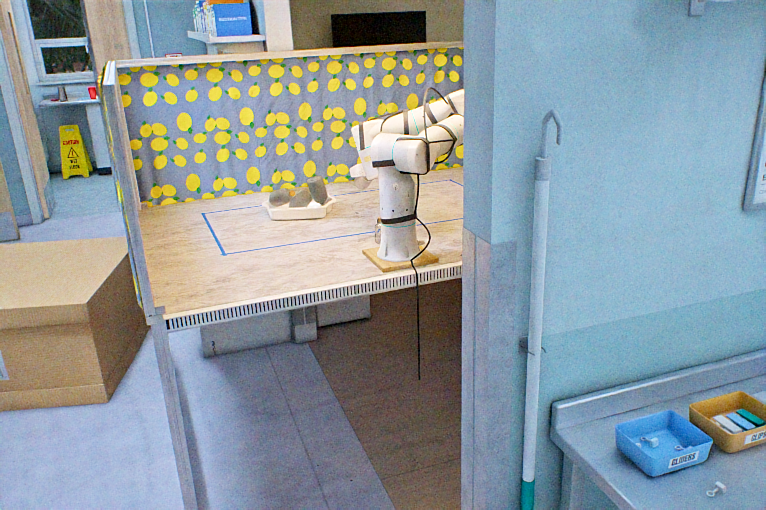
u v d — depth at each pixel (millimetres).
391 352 3522
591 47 1167
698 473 1259
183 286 2154
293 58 3135
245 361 3489
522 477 1428
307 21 4651
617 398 1433
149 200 3094
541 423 1422
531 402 1346
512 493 1461
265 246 2502
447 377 3260
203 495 2515
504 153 1176
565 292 1327
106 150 7855
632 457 1290
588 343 1393
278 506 2443
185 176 3123
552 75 1158
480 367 1355
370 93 3336
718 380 1528
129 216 1832
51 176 8015
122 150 1771
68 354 3064
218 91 3058
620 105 1227
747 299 1519
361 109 3340
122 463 2717
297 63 3147
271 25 3077
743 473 1254
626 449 1304
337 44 4699
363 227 2680
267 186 3280
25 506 2494
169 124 3020
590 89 1194
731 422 1369
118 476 2640
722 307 1499
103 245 3742
